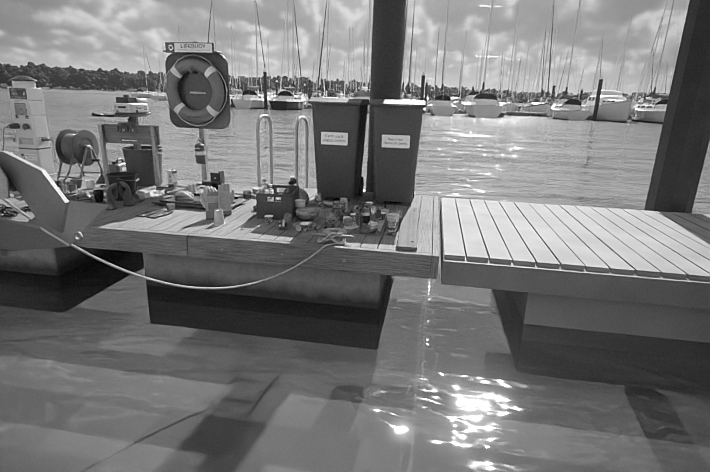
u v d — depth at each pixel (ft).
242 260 10.714
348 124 13.914
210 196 12.070
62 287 12.542
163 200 13.380
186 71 15.636
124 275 15.111
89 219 4.778
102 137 15.643
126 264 15.169
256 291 11.406
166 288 11.843
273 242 10.453
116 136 15.684
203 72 15.473
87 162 17.021
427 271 10.000
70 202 4.891
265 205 12.250
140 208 13.120
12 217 11.814
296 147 15.328
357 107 13.729
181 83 16.066
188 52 15.329
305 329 11.464
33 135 17.071
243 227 11.550
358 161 14.734
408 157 13.919
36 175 4.411
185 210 13.049
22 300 12.783
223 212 12.552
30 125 16.944
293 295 11.256
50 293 12.544
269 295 11.373
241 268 11.299
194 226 11.508
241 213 12.912
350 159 14.253
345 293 10.997
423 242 10.785
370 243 10.587
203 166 16.851
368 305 10.979
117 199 13.917
